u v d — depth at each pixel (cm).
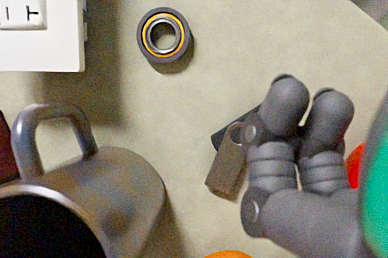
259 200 13.5
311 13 19.4
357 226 9.1
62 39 18.1
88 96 22.3
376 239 7.6
